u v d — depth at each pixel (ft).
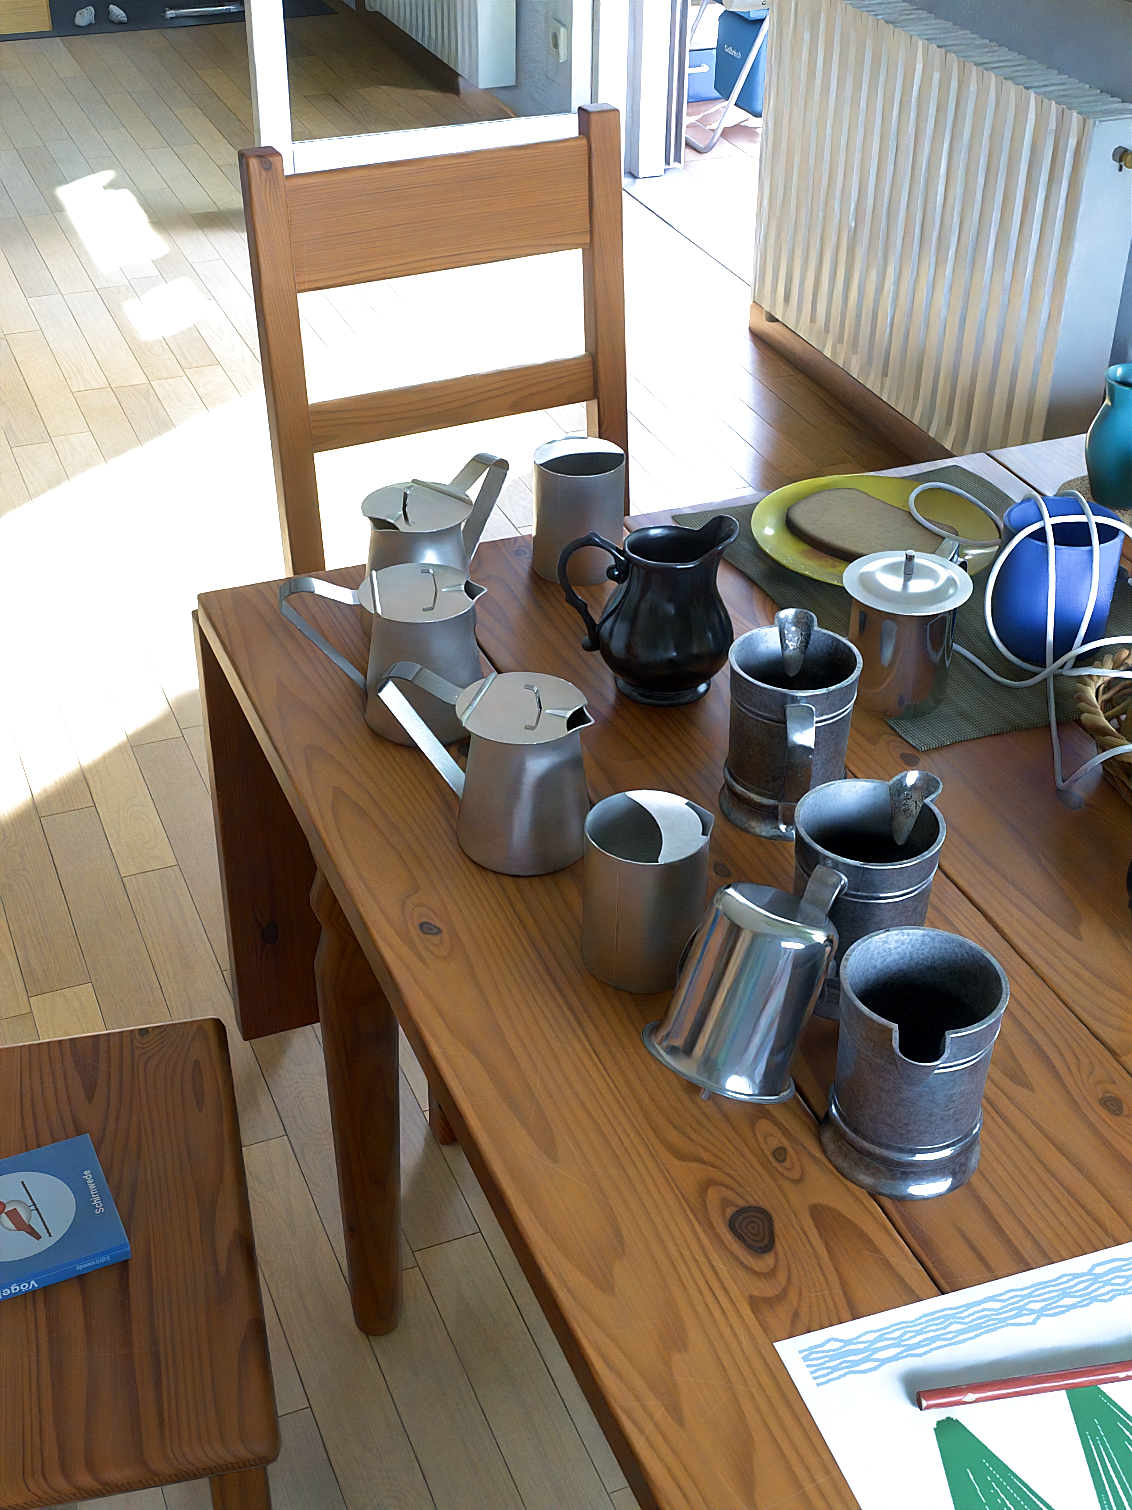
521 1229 3.086
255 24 13.149
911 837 3.504
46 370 11.860
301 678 4.425
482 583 4.799
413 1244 6.211
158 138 15.696
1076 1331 2.932
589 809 3.888
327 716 4.296
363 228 6.130
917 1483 2.711
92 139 15.647
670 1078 3.369
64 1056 4.769
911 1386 2.845
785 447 11.108
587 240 6.493
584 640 4.372
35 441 11.037
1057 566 4.326
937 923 3.729
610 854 3.625
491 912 3.738
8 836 7.966
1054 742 4.227
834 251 10.579
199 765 8.404
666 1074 3.377
